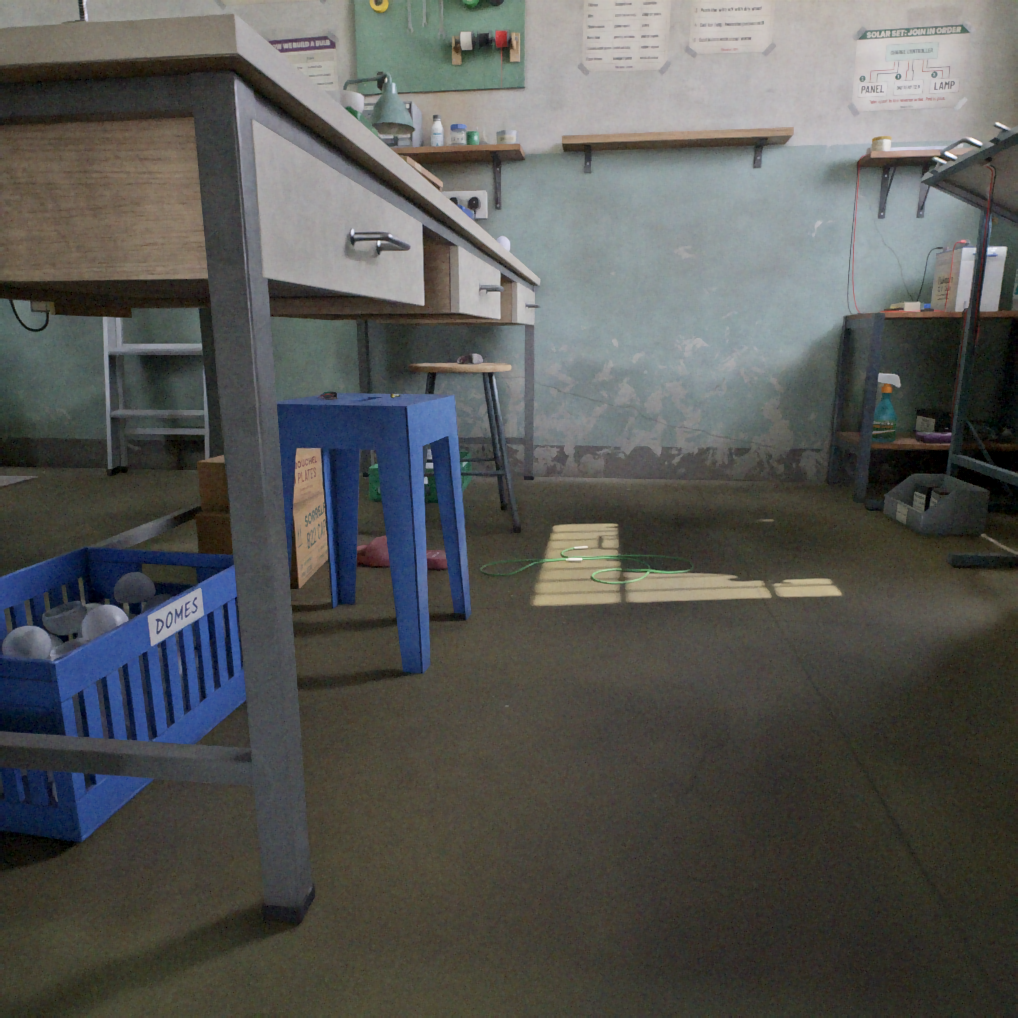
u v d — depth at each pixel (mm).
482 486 2843
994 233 2634
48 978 659
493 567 1836
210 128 563
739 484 2864
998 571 1791
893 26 2533
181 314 3072
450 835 846
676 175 2721
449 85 2738
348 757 1005
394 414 1185
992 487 2790
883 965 669
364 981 654
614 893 757
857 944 692
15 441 3298
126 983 653
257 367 602
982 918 722
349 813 886
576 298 2862
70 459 3284
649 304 2833
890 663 1288
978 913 729
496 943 695
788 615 1512
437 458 1452
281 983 653
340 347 3020
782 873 784
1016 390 2714
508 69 2701
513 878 779
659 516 2355
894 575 1764
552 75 2698
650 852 817
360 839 840
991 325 2701
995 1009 625
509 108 2741
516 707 1139
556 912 732
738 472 2932
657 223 2765
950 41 2521
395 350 2994
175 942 697
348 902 746
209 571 1168
